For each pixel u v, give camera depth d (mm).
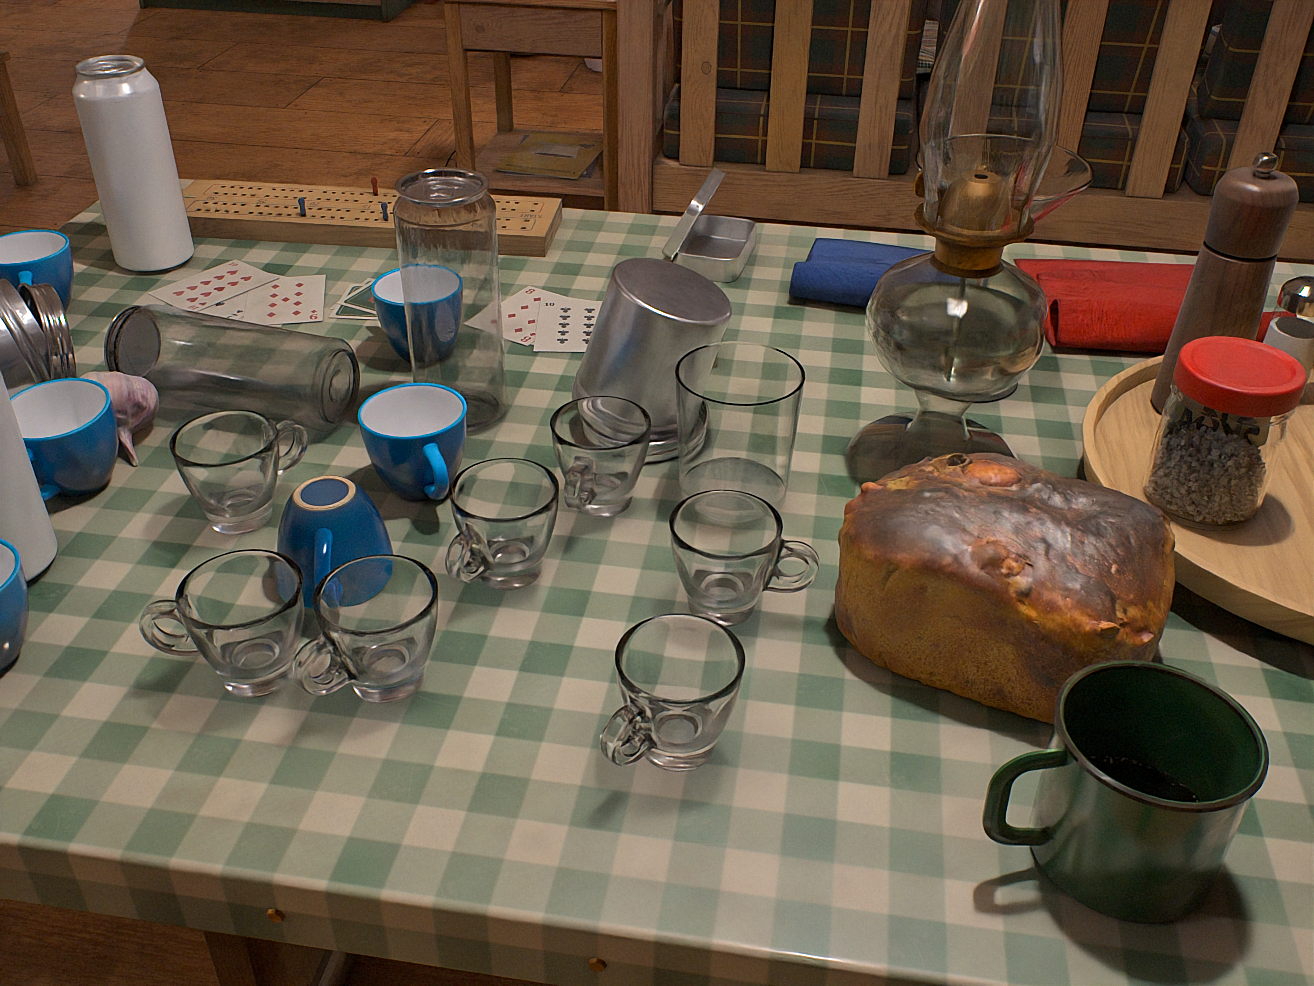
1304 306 821
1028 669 628
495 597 725
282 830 584
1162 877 527
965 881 565
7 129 3149
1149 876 527
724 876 565
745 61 2558
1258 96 2316
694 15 2399
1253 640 703
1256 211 752
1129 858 525
